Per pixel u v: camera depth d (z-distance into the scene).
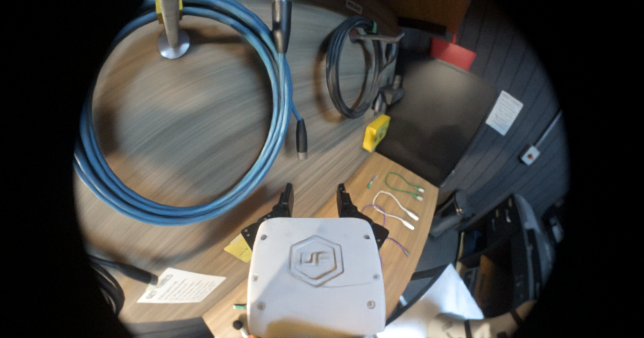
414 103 0.578
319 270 0.082
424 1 0.127
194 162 0.136
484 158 0.741
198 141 0.130
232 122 0.158
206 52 0.082
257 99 0.169
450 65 0.339
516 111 0.358
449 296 0.313
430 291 0.352
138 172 0.074
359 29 0.214
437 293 0.338
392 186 0.693
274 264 0.082
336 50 0.160
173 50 0.053
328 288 0.070
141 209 0.064
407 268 0.420
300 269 0.081
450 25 0.180
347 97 0.339
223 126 0.150
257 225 0.136
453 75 0.357
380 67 0.294
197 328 0.259
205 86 0.104
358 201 0.636
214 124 0.138
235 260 0.298
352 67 0.283
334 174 0.538
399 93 0.456
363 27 0.177
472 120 0.399
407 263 0.434
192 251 0.174
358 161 0.710
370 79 0.380
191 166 0.135
